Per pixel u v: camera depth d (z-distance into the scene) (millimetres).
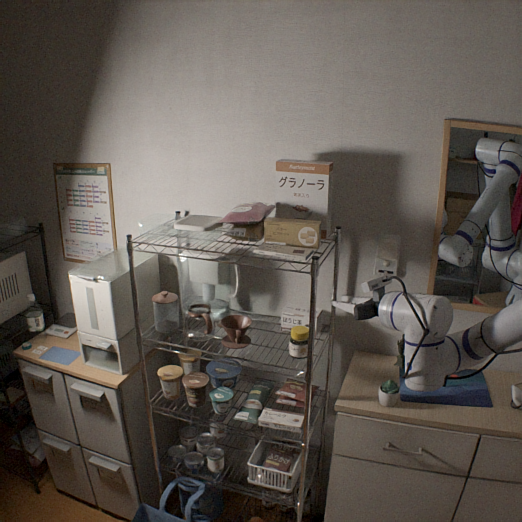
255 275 1825
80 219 2027
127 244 1522
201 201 1801
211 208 1796
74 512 2071
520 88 1286
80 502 2138
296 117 1571
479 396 1452
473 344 1085
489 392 1473
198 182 1778
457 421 1344
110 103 1796
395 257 1564
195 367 1887
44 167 2020
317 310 1677
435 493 1428
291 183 1522
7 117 2010
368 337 1747
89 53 1754
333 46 1448
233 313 1917
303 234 1448
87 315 1707
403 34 1359
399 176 1518
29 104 1940
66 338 2004
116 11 1654
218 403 1675
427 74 1377
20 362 1888
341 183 1595
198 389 1697
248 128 1642
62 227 2081
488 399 1433
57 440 1989
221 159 1716
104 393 1743
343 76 1471
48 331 2028
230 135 1673
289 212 1557
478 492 1371
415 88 1405
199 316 1602
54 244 2146
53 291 2252
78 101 1845
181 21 1586
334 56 1458
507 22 1230
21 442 2036
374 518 1551
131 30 1661
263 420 1633
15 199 2151
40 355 1860
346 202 1611
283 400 1762
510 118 1329
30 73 1885
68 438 1948
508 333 978
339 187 1602
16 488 2170
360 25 1394
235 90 1610
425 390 1102
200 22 1565
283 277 1787
